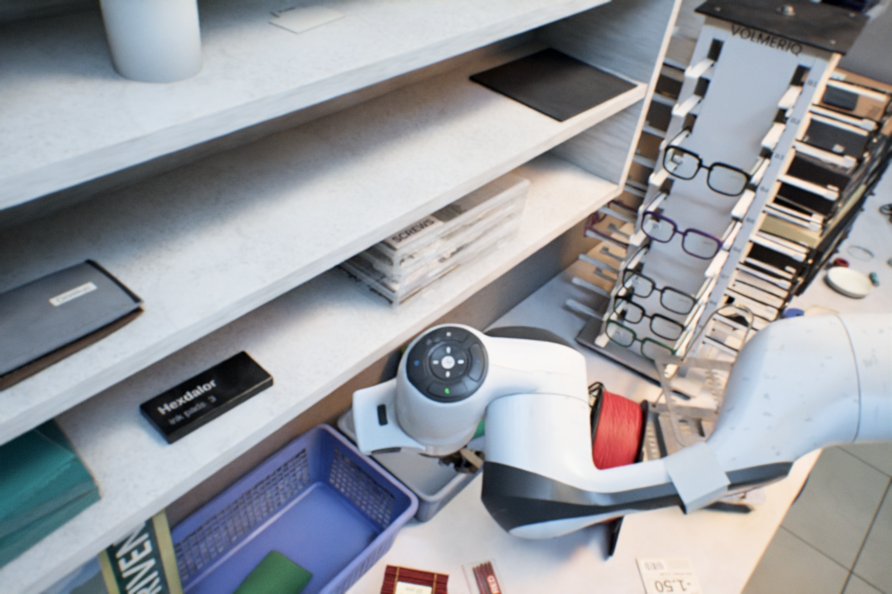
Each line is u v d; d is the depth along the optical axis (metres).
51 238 0.600
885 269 1.835
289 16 0.604
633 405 1.066
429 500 1.039
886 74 2.346
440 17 0.651
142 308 0.550
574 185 1.089
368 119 0.829
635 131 1.047
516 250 0.942
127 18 0.460
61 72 0.483
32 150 0.408
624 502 0.604
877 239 1.943
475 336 0.622
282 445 1.103
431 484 1.176
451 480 1.069
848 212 1.758
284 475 1.151
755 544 1.168
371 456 1.086
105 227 0.620
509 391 0.638
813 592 2.067
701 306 1.214
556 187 1.079
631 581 1.092
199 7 0.599
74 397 0.493
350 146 0.777
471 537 1.115
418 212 0.710
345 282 0.851
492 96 0.917
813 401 0.585
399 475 1.064
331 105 0.822
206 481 0.998
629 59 1.006
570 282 1.639
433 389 0.604
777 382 0.595
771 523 1.203
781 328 0.620
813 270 1.666
